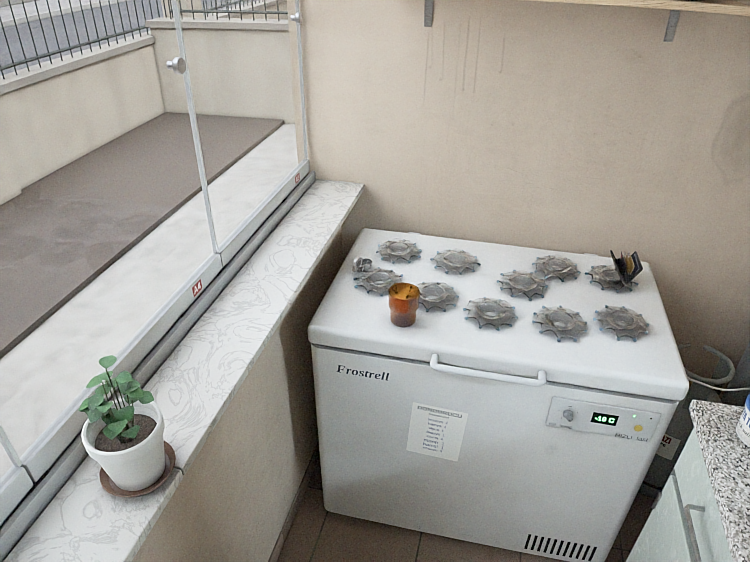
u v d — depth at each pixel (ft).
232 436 4.268
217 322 4.034
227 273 4.461
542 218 5.912
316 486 6.581
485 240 6.219
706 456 3.512
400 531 6.086
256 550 5.144
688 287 5.929
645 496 6.434
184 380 3.520
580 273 5.370
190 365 3.640
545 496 5.132
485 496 5.334
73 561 2.484
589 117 5.233
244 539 4.800
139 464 2.674
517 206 5.907
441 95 5.460
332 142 6.013
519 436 4.783
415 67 5.371
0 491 2.510
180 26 3.437
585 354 4.357
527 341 4.494
